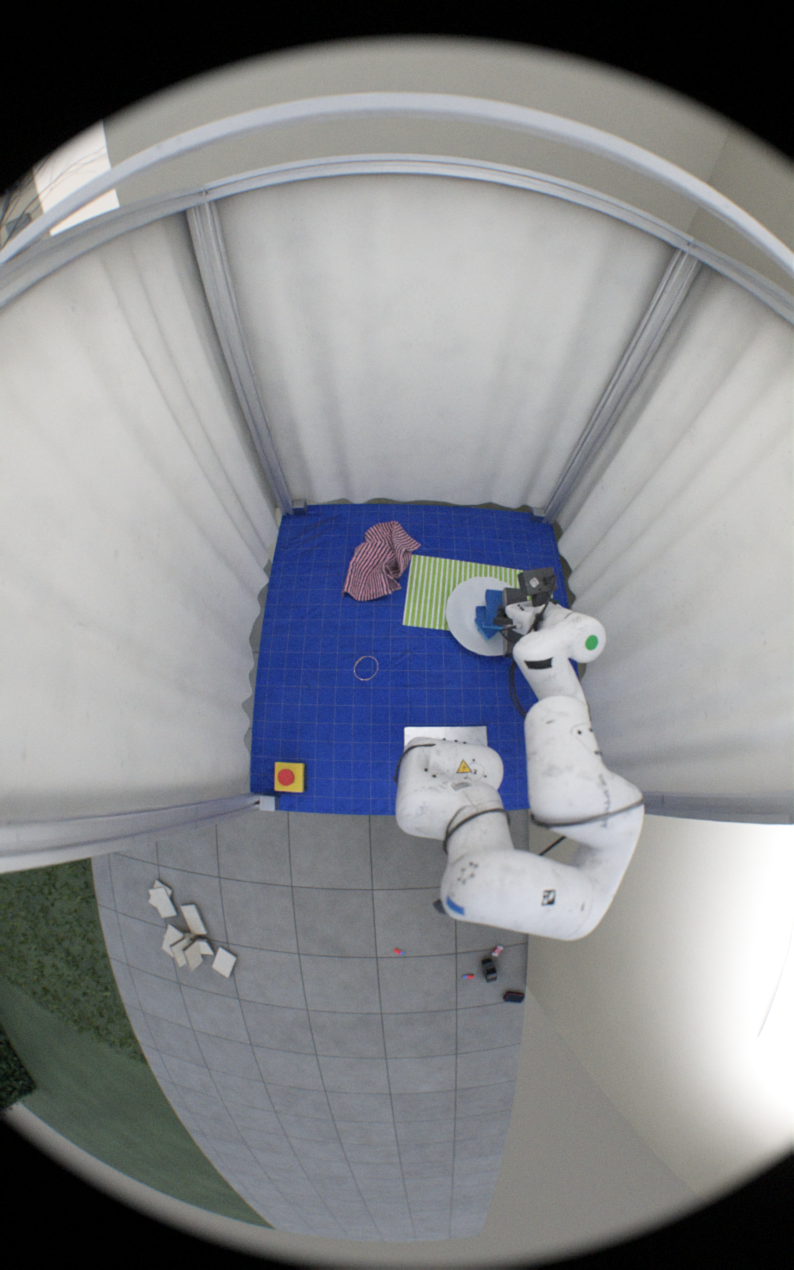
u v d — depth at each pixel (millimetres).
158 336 308
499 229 304
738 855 452
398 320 519
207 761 626
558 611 593
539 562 1064
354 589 971
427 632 973
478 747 596
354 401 720
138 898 1335
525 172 164
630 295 383
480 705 925
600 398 666
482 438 836
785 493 297
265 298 426
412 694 922
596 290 396
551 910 272
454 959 1409
